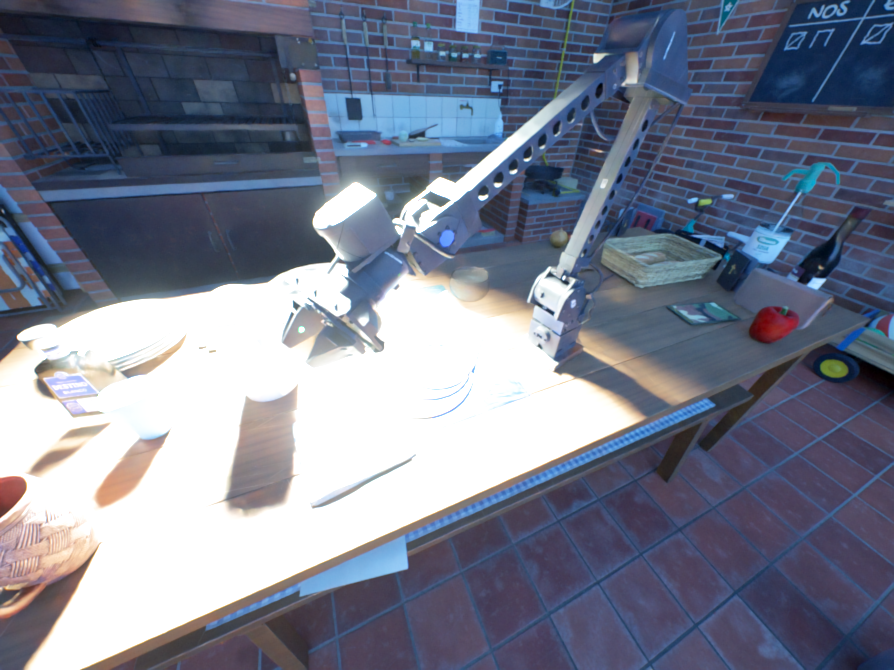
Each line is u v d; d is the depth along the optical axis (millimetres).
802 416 1585
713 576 1039
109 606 375
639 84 423
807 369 1868
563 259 627
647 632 925
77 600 378
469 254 1219
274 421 588
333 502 477
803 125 2001
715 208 2530
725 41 2250
